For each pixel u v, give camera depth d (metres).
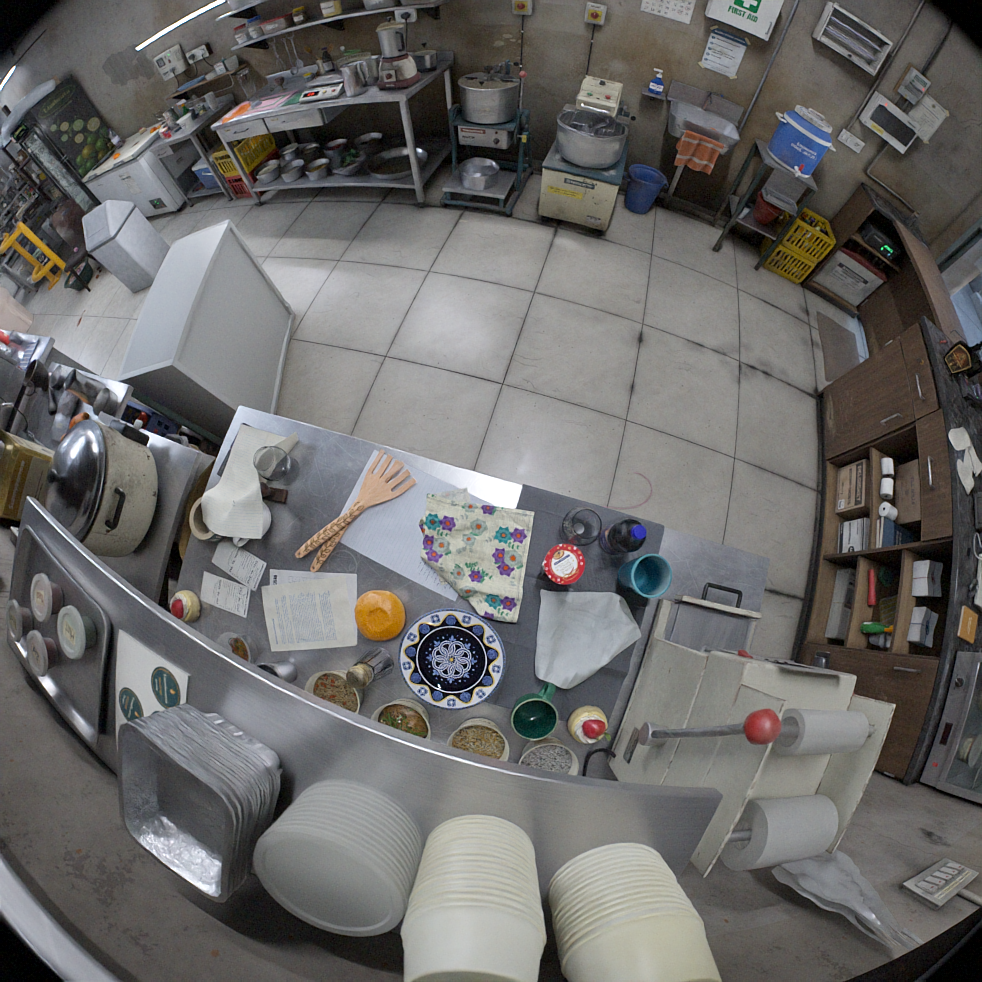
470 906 0.147
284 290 1.955
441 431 1.742
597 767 0.671
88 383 0.858
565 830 0.254
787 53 0.711
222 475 0.804
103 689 0.265
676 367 1.820
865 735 0.280
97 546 0.596
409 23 1.133
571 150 1.474
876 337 1.670
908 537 1.166
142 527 0.708
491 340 1.847
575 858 0.245
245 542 0.756
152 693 0.270
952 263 0.996
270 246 2.058
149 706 0.266
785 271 2.011
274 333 1.735
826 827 0.241
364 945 0.188
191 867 0.152
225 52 1.119
